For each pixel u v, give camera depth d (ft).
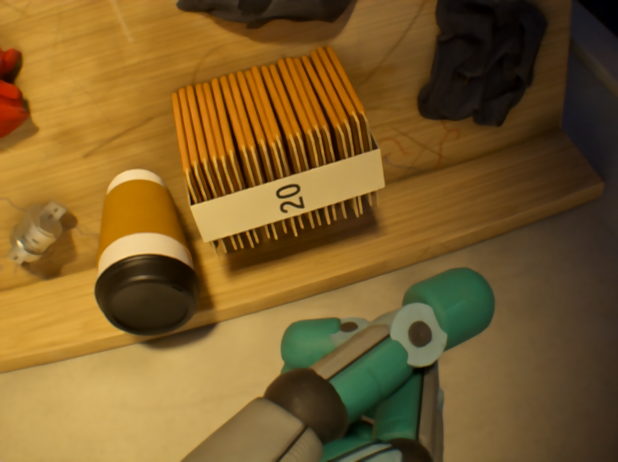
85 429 1.389
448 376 1.390
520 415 1.284
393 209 1.712
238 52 1.454
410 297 0.608
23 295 1.645
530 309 1.483
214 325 1.585
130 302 1.303
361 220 1.700
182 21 1.380
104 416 1.414
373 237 1.652
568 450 1.198
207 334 1.567
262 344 1.526
